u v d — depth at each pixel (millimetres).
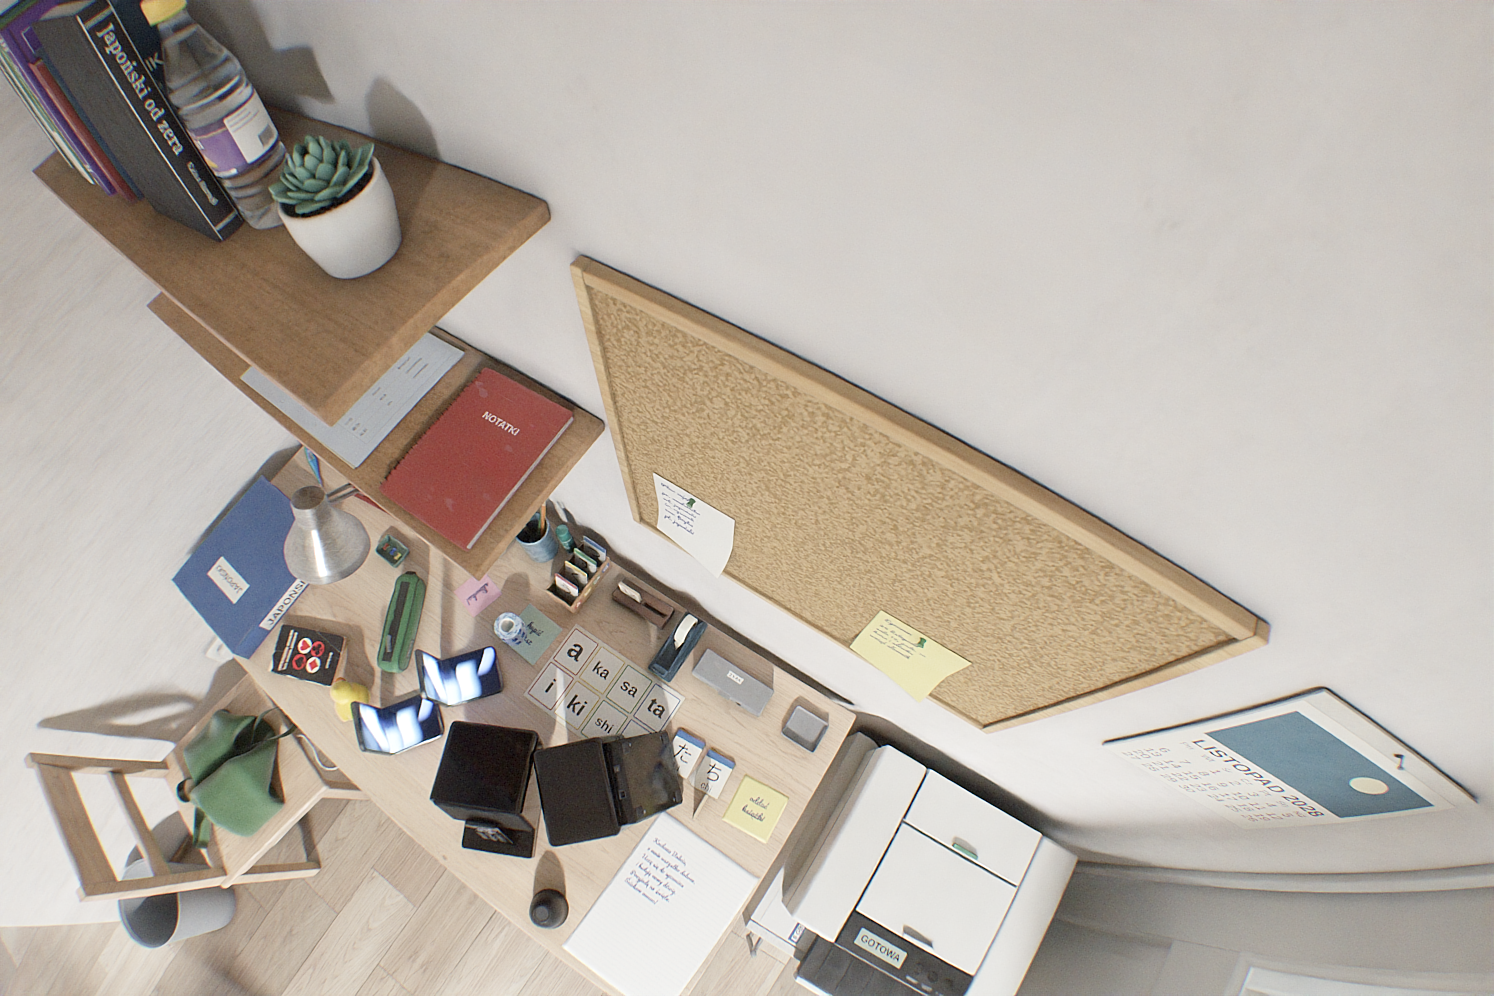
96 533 1002
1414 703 300
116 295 850
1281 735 421
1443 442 193
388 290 424
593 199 437
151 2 281
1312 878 571
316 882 1573
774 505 643
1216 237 215
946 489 452
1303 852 552
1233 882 719
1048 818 1029
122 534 1061
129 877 1303
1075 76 203
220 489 1255
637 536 1073
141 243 475
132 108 331
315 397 382
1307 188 173
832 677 1076
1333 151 156
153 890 975
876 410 427
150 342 953
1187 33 163
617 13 294
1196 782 576
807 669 1128
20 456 795
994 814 983
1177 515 345
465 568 668
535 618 1194
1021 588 494
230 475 1264
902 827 979
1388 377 197
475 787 900
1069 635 504
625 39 307
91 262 780
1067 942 1090
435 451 722
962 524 475
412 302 418
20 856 990
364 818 1666
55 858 1100
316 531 833
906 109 258
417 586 1175
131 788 1305
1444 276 152
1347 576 283
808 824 1132
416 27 375
